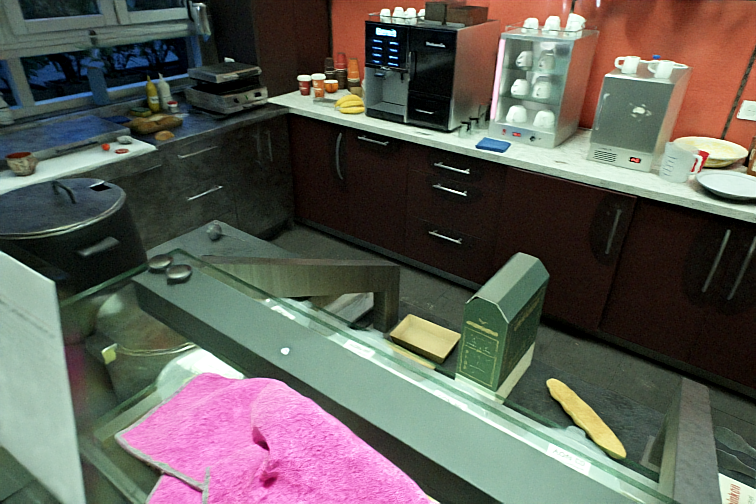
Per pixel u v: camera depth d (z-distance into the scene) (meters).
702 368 2.381
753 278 2.102
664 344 2.441
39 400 0.378
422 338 1.289
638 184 2.224
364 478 0.403
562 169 2.369
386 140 2.933
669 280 2.304
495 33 2.871
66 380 0.342
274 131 3.248
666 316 2.380
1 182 2.178
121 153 2.491
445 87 2.685
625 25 2.593
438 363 1.214
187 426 0.458
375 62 2.875
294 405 0.431
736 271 2.129
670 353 2.442
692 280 2.246
